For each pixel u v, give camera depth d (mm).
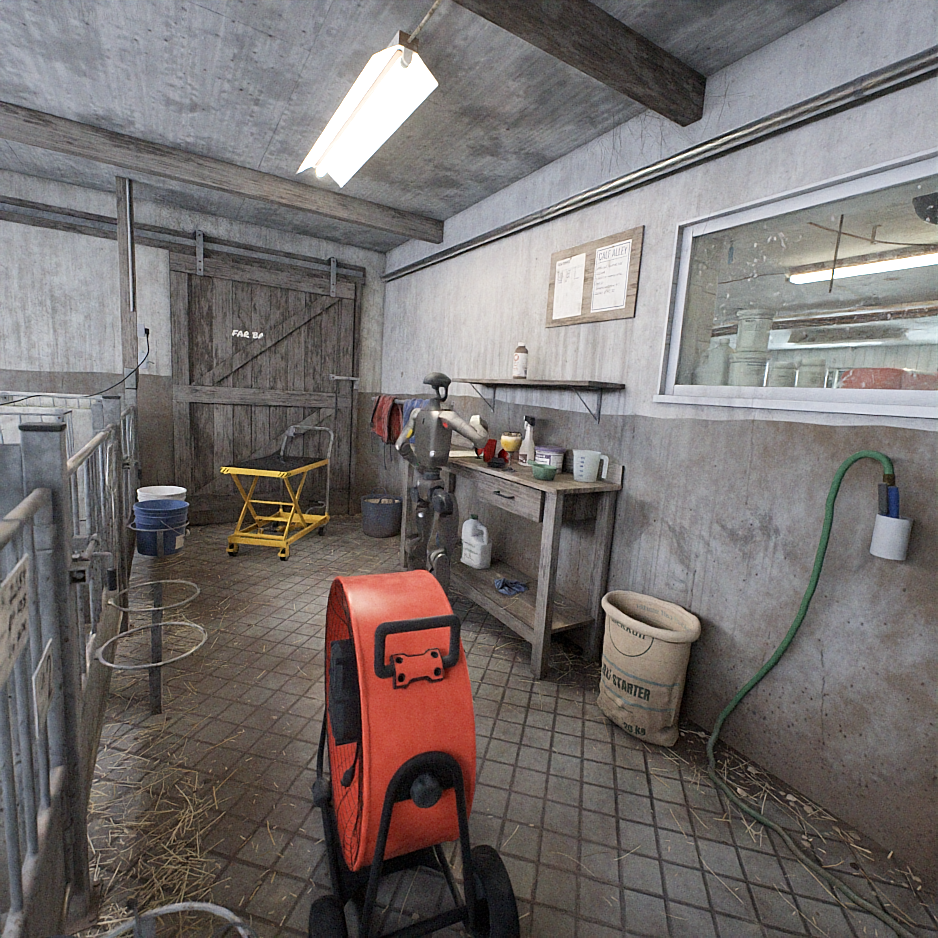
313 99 2169
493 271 3081
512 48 1766
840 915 1232
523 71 1887
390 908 1178
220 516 4131
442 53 1818
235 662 2154
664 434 2043
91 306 3522
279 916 1144
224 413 4027
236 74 2028
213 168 2830
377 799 949
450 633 1044
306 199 3109
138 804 1415
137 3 1672
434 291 3759
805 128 1575
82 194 3404
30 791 812
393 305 4439
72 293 3457
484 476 2487
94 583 1514
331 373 4426
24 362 3382
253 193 2953
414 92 1917
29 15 1764
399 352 4346
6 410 1997
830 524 1476
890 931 1201
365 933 941
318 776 1513
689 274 1979
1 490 936
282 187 3029
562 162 2531
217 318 3896
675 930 1171
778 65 1639
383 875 1210
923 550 1348
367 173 2885
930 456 1331
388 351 4560
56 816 985
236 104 2250
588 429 2411
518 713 1934
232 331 3968
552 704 2006
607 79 1682
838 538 1518
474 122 2267
